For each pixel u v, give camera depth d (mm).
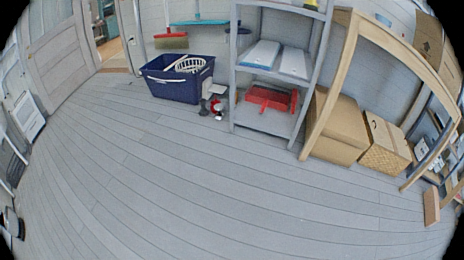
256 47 740
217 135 922
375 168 735
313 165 794
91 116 1071
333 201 658
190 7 833
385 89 691
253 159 823
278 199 687
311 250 523
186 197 694
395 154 589
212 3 780
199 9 833
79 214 563
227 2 752
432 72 153
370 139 683
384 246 429
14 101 469
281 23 755
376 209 586
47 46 696
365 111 785
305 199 679
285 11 685
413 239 350
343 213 611
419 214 444
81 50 1288
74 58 1240
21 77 485
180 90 1010
